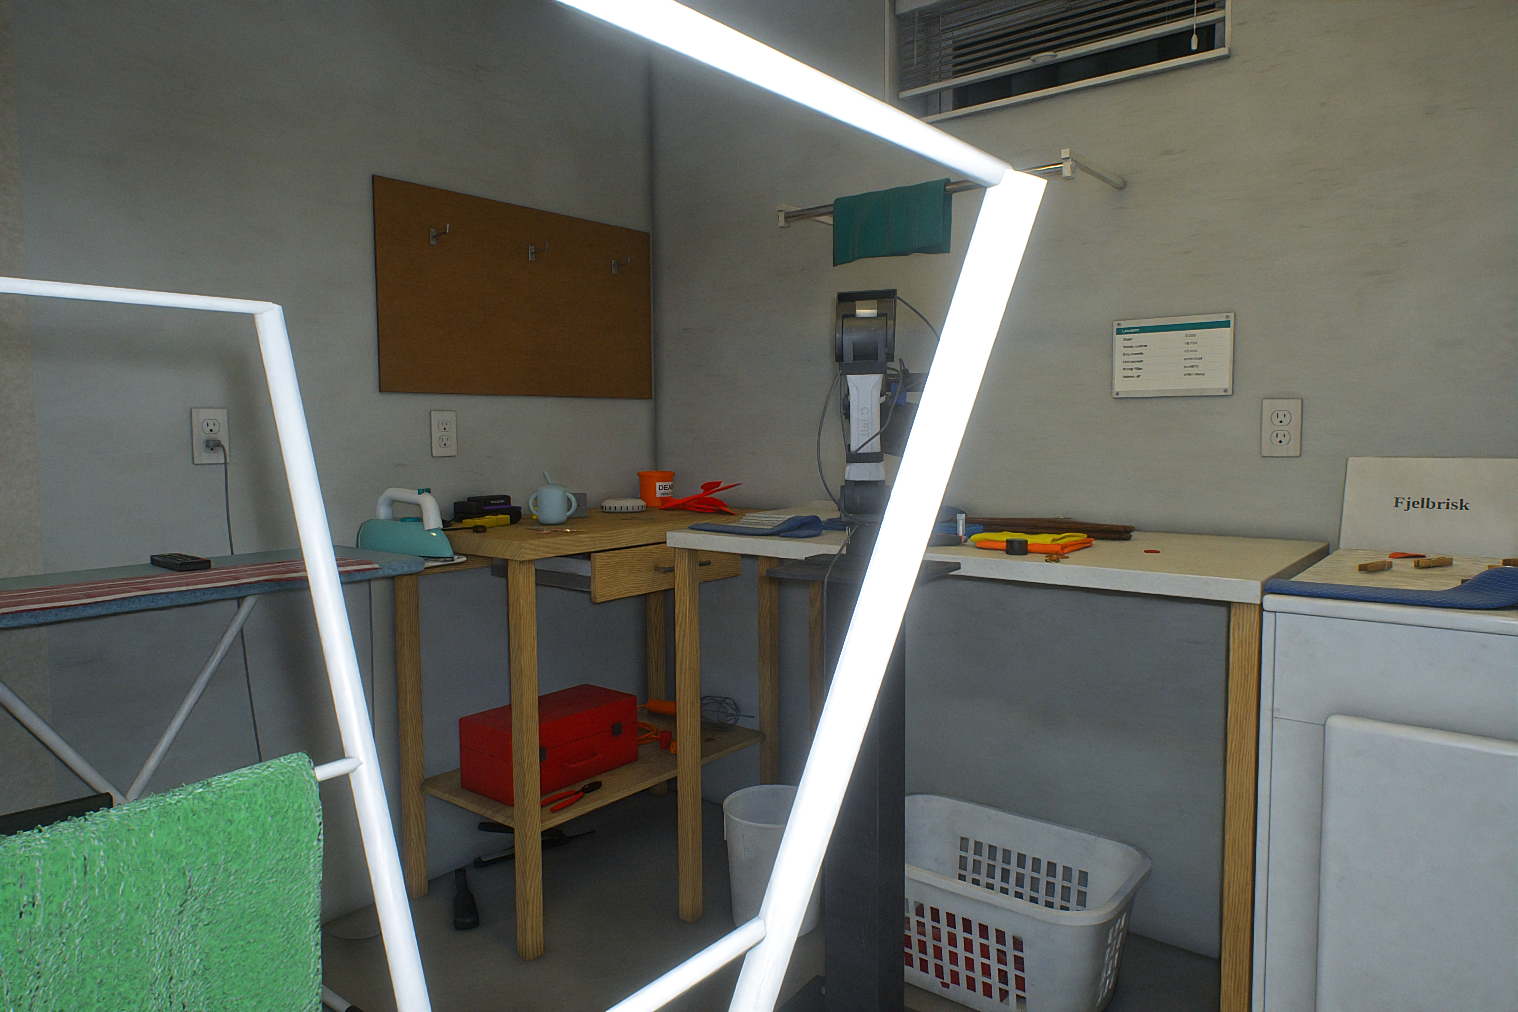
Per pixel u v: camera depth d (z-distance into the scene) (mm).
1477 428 1729
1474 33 1700
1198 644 2046
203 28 1968
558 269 2683
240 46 2024
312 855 414
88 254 1827
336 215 2198
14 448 1750
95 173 1831
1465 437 1740
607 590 2176
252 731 2095
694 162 2848
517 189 2579
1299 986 1190
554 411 2703
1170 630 2080
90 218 1828
